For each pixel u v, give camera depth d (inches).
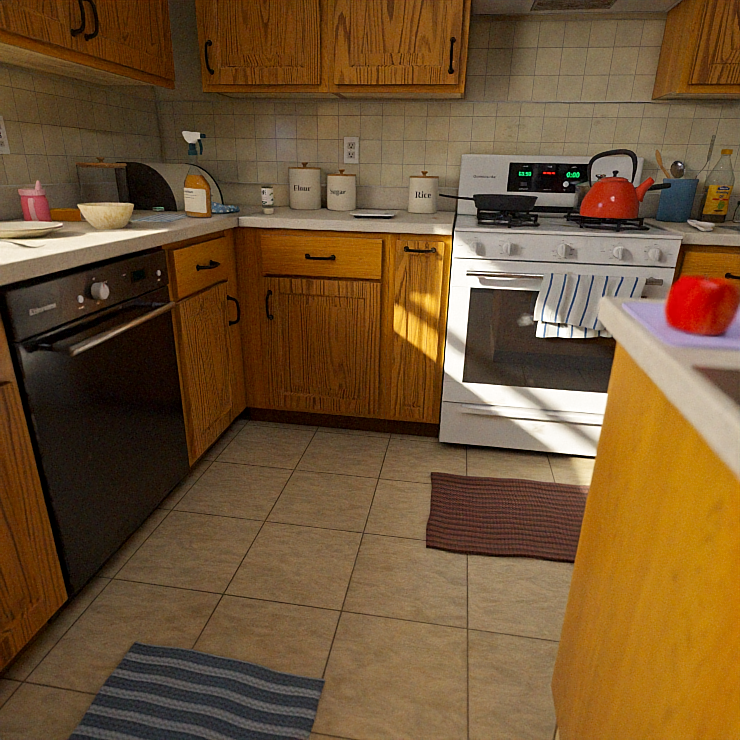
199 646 51.28
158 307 58.25
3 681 47.42
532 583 60.03
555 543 66.21
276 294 83.57
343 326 83.73
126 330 52.46
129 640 51.76
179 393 68.36
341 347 85.03
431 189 90.78
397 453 86.83
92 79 78.93
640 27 83.87
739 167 88.40
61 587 48.92
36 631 47.35
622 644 28.13
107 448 54.59
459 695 47.05
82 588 57.49
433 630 53.63
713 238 70.53
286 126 97.37
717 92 75.60
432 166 95.83
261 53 82.44
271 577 60.08
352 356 85.27
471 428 85.00
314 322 84.26
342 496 75.16
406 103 92.91
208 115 98.86
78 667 48.89
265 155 99.76
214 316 76.05
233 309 84.07
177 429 68.56
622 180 73.42
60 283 46.14
